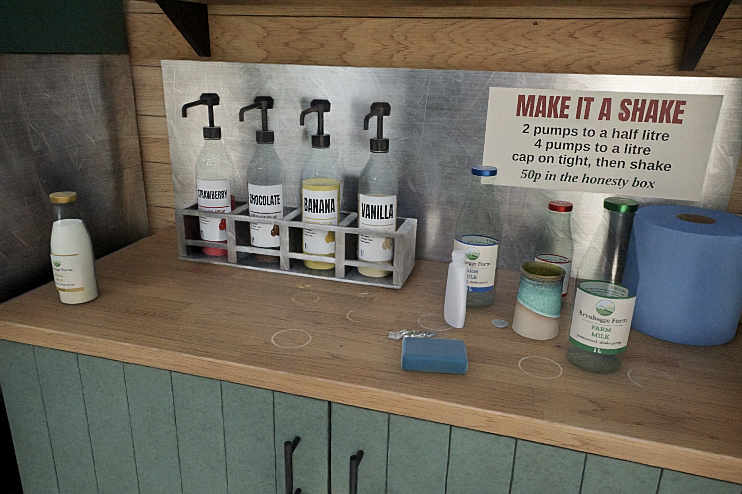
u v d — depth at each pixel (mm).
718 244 909
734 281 934
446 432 824
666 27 1076
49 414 1051
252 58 1321
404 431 844
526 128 1176
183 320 1012
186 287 1148
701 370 897
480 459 822
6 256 1127
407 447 851
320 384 847
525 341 969
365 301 1105
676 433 748
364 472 889
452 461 836
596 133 1143
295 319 1026
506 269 1283
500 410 783
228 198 1263
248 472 958
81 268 1046
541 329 969
